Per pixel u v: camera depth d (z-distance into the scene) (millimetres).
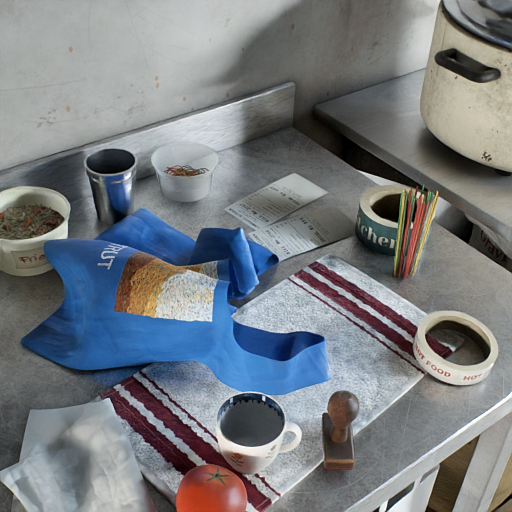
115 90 1052
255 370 802
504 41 1028
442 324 908
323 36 1245
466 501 1162
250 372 804
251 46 1161
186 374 841
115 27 999
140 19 1016
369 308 939
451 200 1132
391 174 1349
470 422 812
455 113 1131
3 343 871
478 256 1037
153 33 1040
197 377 839
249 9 1121
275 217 1084
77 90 1015
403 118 1293
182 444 768
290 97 1254
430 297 967
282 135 1269
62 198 985
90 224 1054
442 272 1007
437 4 1382
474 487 1134
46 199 1004
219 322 815
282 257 1015
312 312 929
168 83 1102
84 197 1100
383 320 924
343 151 1435
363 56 1333
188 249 1016
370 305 944
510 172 1161
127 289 830
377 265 1012
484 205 1099
